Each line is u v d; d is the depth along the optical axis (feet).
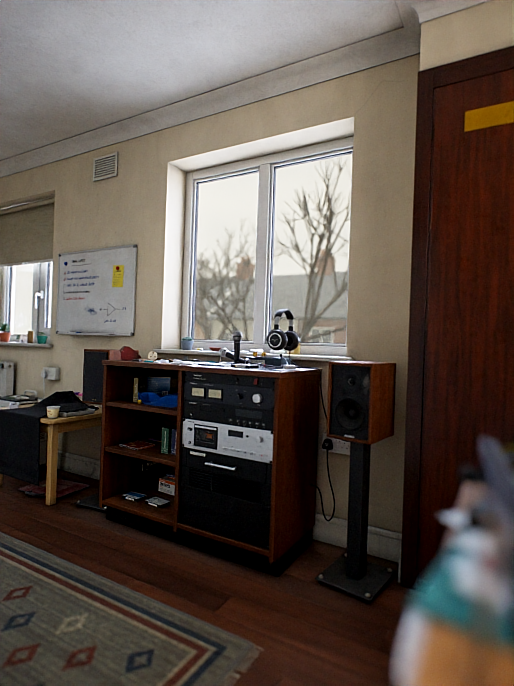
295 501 6.280
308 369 6.539
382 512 6.539
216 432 6.237
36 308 11.985
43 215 11.506
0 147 10.641
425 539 5.583
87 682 3.922
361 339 6.746
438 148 5.581
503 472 1.654
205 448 6.350
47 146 10.452
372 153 6.706
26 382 11.171
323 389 7.050
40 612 4.899
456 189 5.465
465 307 5.391
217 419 6.249
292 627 4.813
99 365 7.910
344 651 4.460
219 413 6.233
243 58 7.028
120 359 8.120
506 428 5.147
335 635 4.703
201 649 4.395
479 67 5.355
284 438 5.896
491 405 5.230
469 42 5.490
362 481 5.710
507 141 5.190
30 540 6.666
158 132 8.982
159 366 6.736
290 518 6.146
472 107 5.388
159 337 8.875
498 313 5.208
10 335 12.684
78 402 9.469
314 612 5.099
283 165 8.255
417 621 1.397
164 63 7.222
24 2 6.010
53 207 11.301
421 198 5.675
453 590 1.299
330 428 5.728
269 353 8.102
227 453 6.152
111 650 4.337
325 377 7.036
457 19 5.566
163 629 4.681
